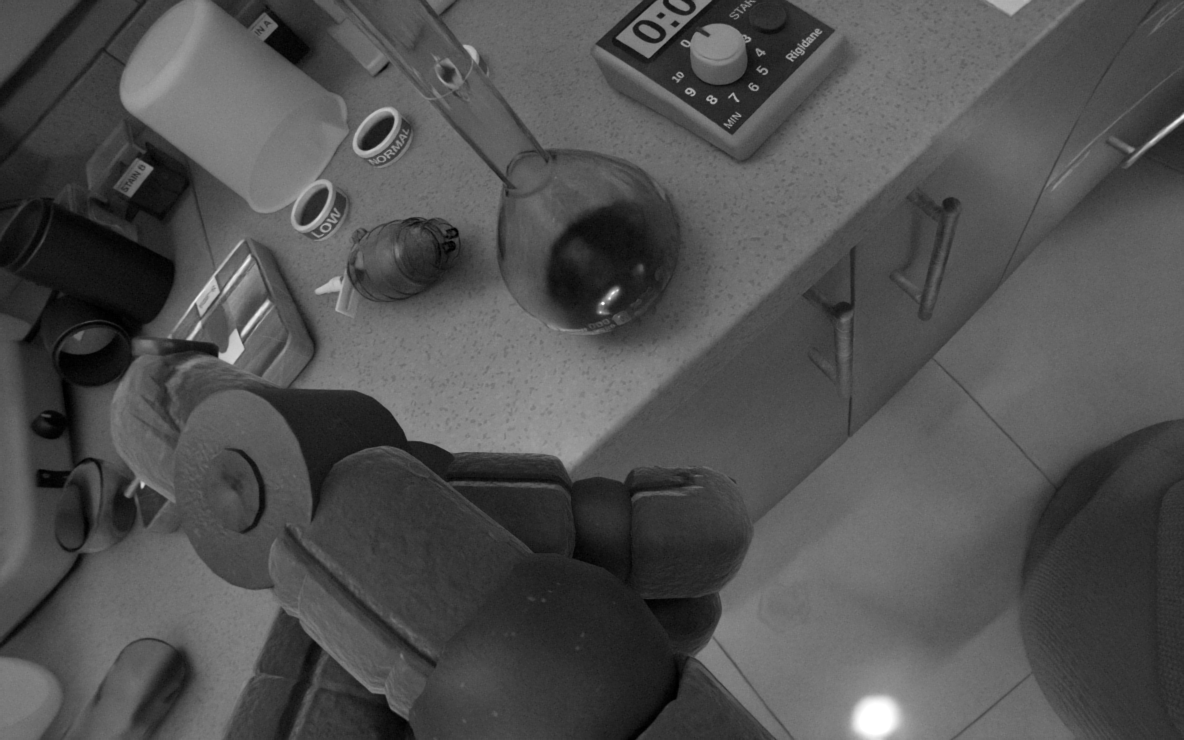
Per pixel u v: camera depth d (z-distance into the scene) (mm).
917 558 923
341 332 326
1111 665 636
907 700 862
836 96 257
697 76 255
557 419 263
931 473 952
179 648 315
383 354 310
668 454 444
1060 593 704
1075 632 670
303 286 351
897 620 907
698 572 77
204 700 297
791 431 633
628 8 320
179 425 51
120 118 527
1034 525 861
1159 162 925
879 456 994
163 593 333
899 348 687
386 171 351
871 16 261
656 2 267
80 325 373
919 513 942
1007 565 862
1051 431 888
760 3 252
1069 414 882
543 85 324
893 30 255
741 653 986
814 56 247
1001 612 845
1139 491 674
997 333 966
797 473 850
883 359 671
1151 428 736
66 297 392
